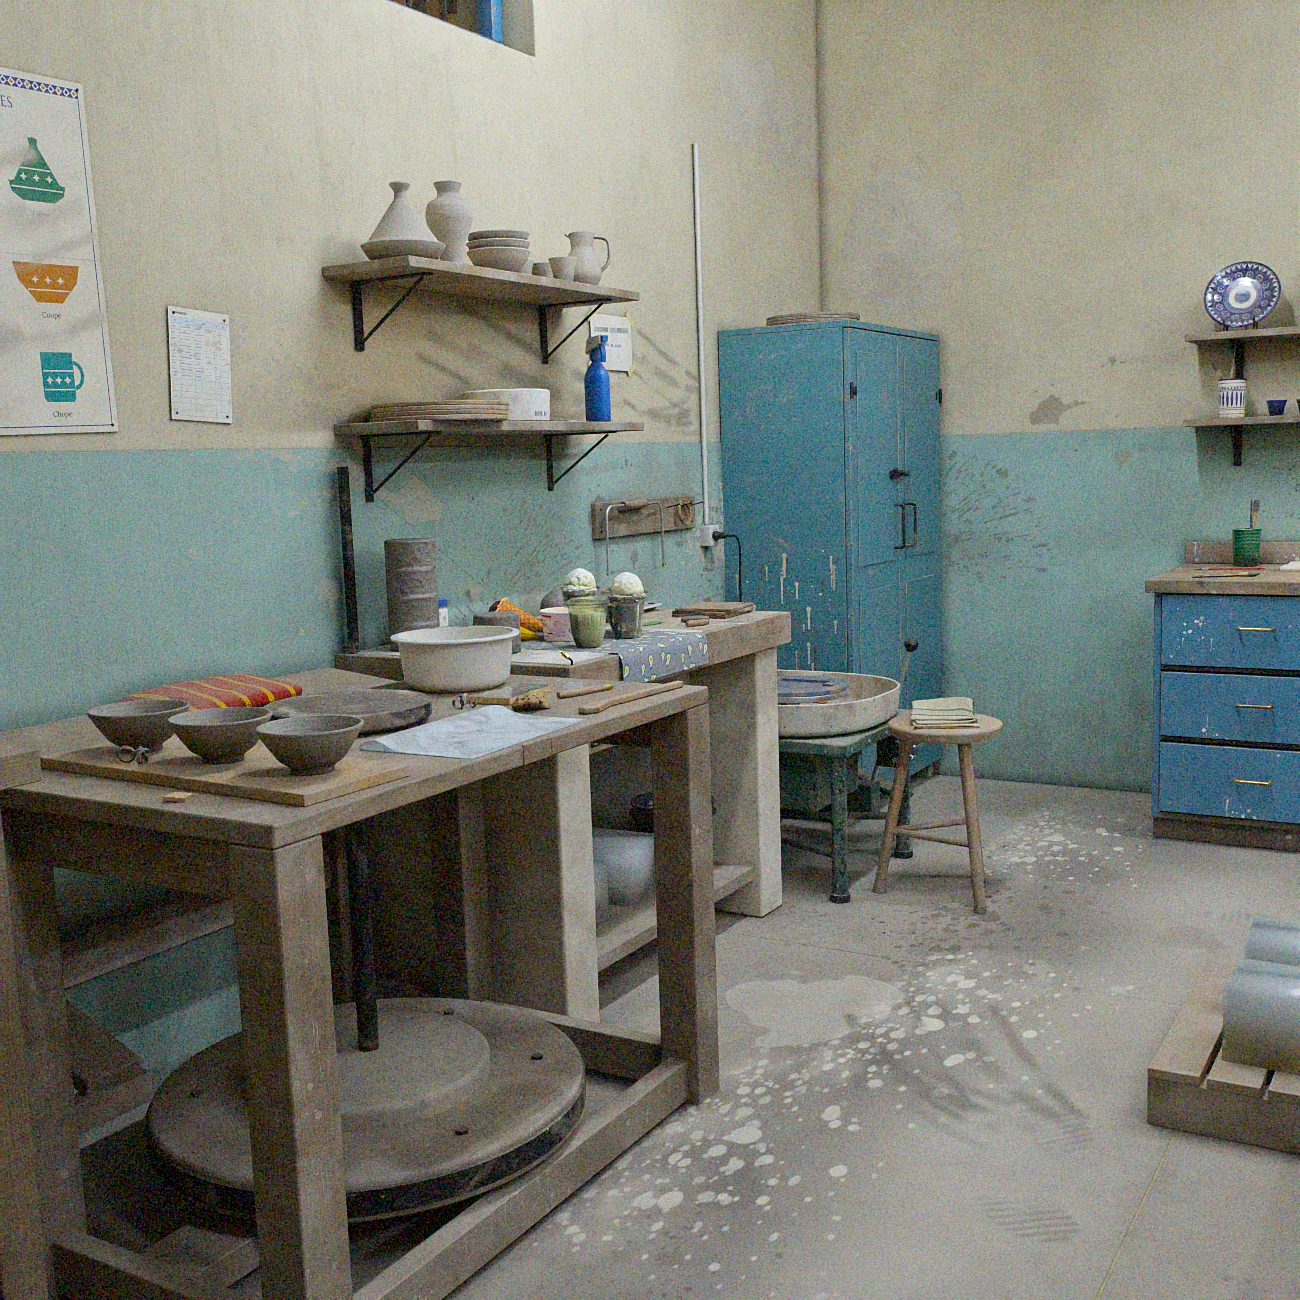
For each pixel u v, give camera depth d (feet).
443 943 9.344
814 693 12.595
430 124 10.714
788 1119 8.258
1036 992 10.054
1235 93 14.319
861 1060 9.027
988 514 16.190
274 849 5.426
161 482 8.689
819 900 12.294
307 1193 5.638
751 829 11.804
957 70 15.717
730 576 15.005
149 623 8.655
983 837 14.111
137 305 8.500
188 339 8.820
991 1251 6.830
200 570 8.978
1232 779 13.310
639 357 13.419
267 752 6.542
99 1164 7.998
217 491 9.070
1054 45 15.154
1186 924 11.365
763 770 11.761
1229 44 14.288
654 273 13.591
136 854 5.937
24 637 7.925
